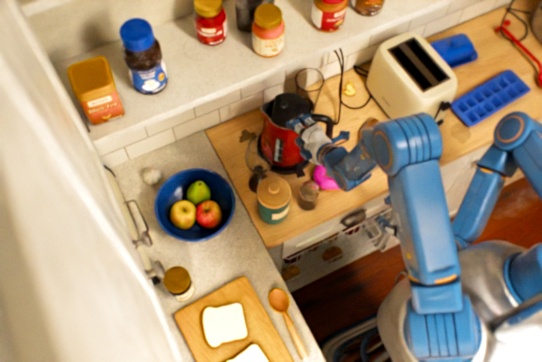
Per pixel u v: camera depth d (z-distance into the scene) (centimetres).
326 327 235.5
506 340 110.0
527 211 260.4
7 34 47.5
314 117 150.8
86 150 92.6
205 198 155.8
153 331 69.3
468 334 91.0
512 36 185.1
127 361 34.6
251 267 152.7
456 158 171.3
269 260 153.6
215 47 125.2
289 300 148.5
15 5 70.3
